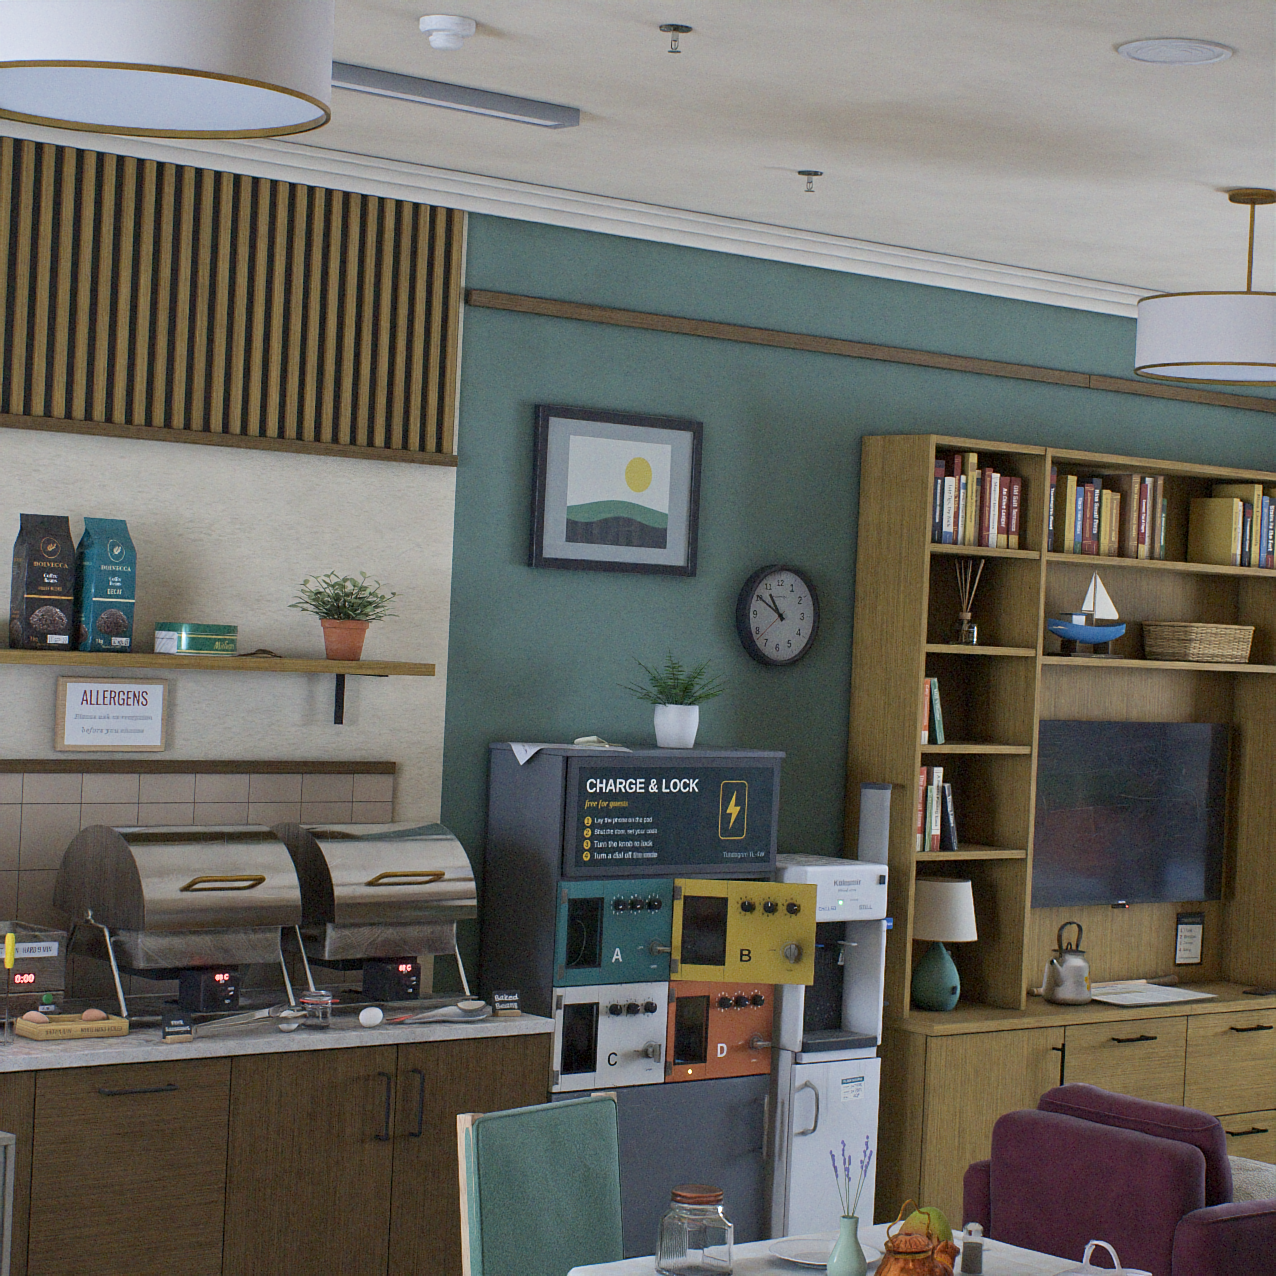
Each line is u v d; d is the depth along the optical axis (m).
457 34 5.333
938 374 8.376
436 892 6.668
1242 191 6.860
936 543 8.068
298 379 6.919
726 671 7.876
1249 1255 6.311
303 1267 6.220
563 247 7.459
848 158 6.690
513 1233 5.239
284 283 6.899
